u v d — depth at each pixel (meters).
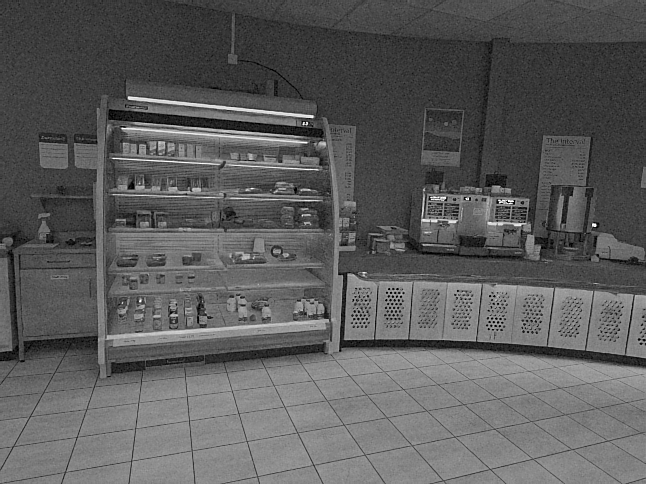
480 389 3.171
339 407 2.824
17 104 3.496
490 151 4.414
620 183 4.370
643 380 3.460
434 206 3.768
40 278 3.204
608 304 3.670
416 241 4.057
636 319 3.631
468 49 4.407
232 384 3.064
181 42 3.849
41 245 3.285
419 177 4.583
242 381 3.116
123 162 3.562
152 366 3.208
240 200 3.945
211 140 3.778
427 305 3.787
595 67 4.296
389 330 3.781
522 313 3.880
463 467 2.281
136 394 2.863
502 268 3.681
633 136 4.290
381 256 3.628
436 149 4.542
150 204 3.737
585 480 2.225
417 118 4.492
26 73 3.487
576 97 4.364
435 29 4.118
